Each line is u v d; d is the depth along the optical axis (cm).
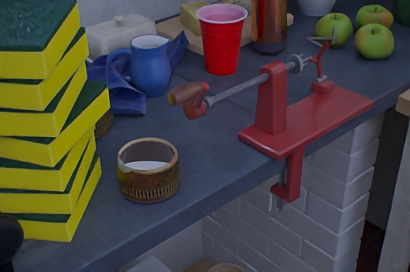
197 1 145.7
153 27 121.2
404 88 111.5
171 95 71.7
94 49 117.0
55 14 67.2
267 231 160.2
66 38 68.3
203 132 96.6
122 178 79.8
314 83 104.0
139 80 103.6
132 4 132.6
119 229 76.7
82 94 75.5
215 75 114.1
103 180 85.7
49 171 69.4
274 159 90.7
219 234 179.5
